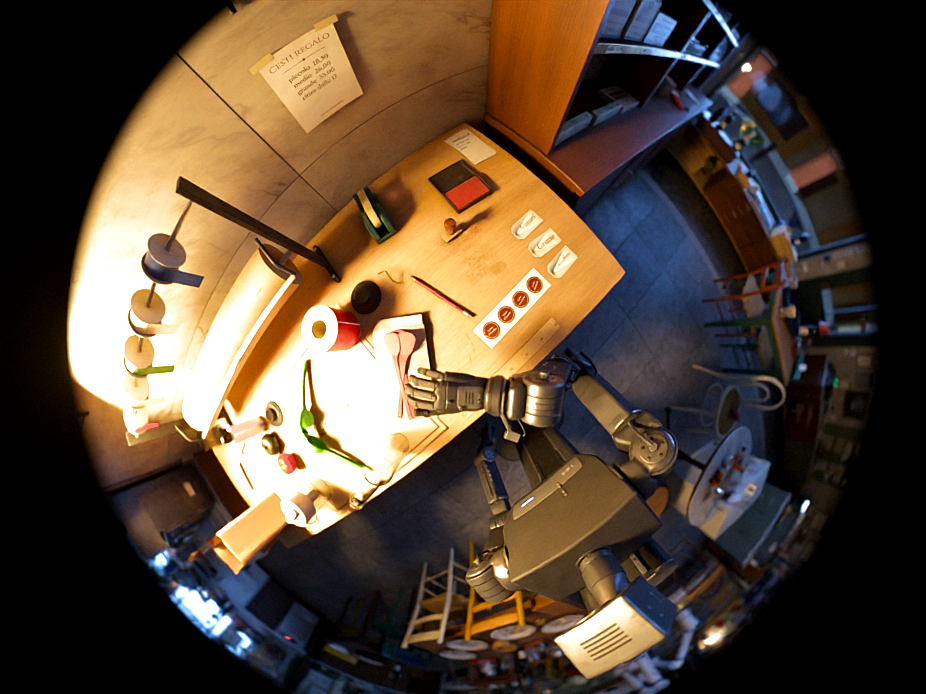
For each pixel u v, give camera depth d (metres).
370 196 0.501
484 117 0.566
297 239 0.492
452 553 1.304
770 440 1.409
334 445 0.513
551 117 0.415
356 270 0.529
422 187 0.538
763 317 0.815
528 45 0.253
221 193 0.218
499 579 0.280
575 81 0.280
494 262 0.533
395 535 1.366
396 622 1.295
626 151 0.553
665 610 0.073
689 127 1.241
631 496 0.254
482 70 0.382
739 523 0.987
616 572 0.185
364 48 0.186
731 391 0.969
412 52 0.247
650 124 0.563
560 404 0.320
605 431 1.411
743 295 0.995
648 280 1.453
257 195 0.297
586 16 0.121
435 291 0.524
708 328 1.447
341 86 0.235
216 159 0.161
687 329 1.444
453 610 0.905
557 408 0.316
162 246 0.116
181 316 0.271
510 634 0.599
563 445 0.783
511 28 0.225
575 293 0.532
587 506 0.303
